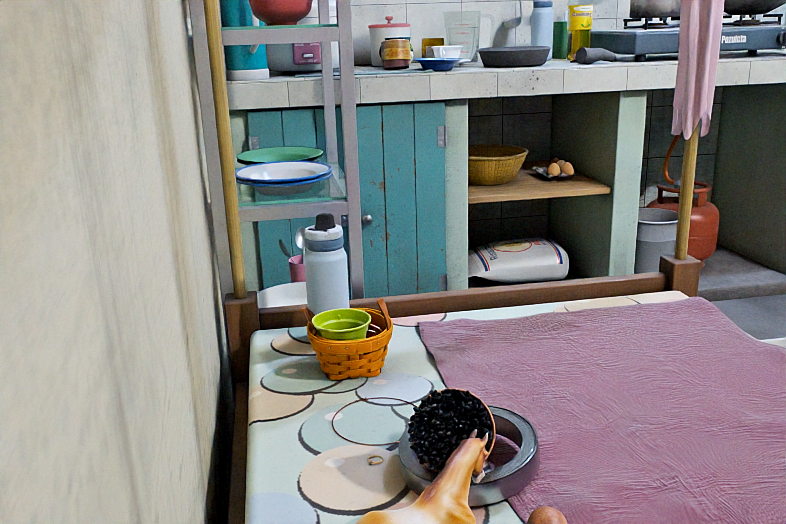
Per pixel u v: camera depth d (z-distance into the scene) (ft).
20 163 1.199
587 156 8.208
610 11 8.873
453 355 4.023
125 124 2.129
